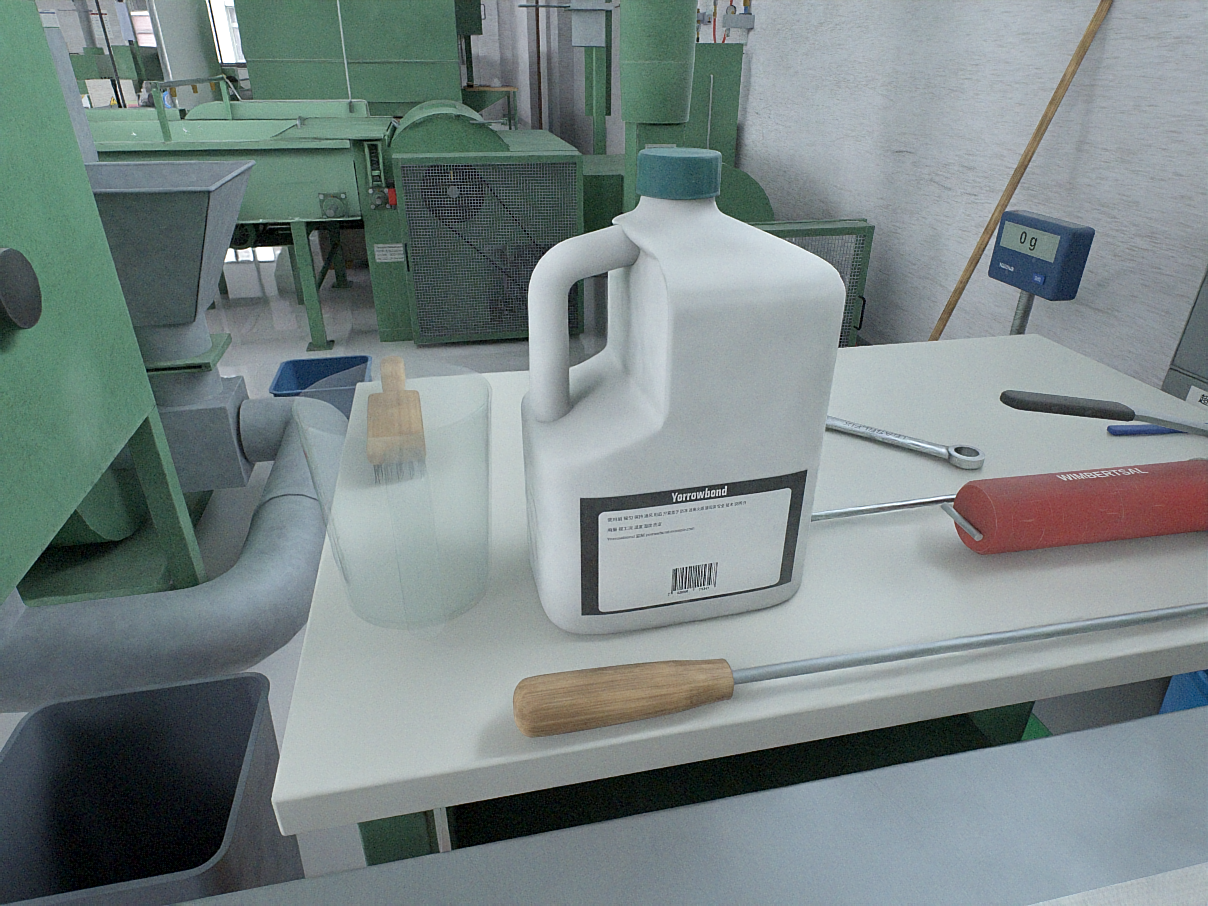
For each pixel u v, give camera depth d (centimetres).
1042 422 77.9
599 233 42.3
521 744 41.0
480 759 40.1
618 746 41.5
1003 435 75.2
